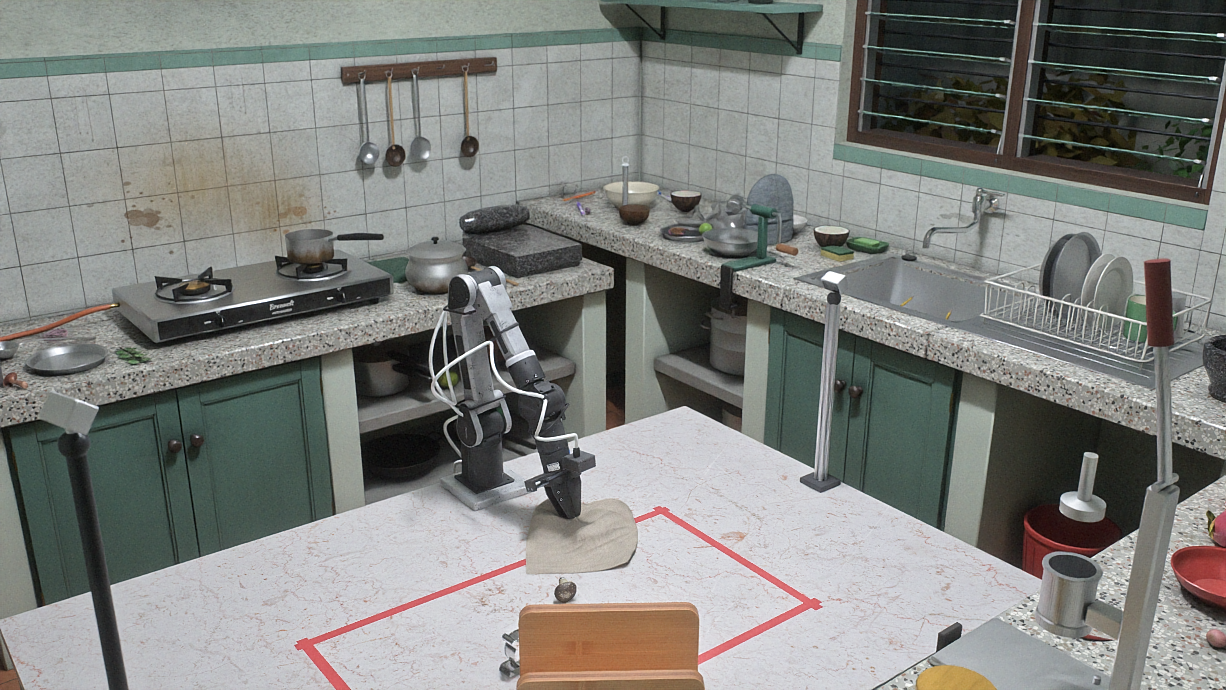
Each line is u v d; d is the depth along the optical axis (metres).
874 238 3.517
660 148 4.248
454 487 2.176
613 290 4.472
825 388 2.156
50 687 1.612
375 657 1.685
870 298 2.949
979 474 2.720
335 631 1.748
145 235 3.246
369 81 3.556
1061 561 1.366
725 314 3.532
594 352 3.755
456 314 2.088
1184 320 2.789
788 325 3.113
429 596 1.843
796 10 3.408
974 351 2.602
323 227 3.593
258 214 3.444
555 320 3.819
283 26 3.343
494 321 2.024
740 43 3.796
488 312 2.020
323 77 3.456
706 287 3.805
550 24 3.939
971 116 4.282
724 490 2.208
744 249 3.297
